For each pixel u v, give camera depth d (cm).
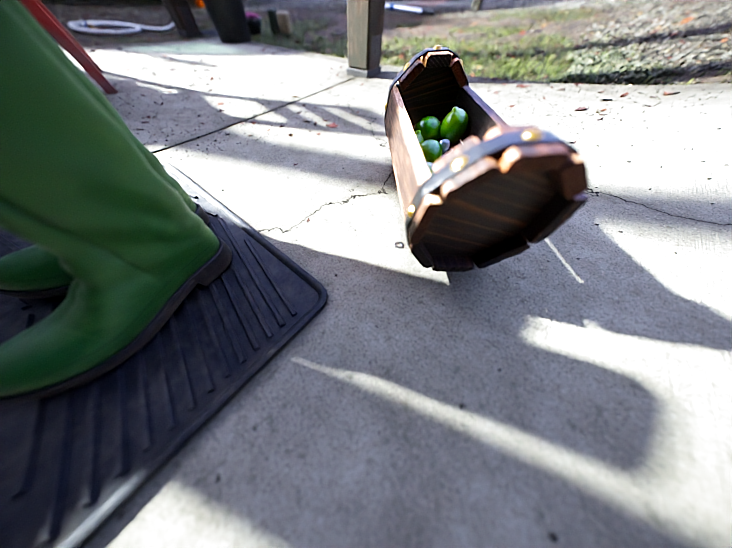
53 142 17.1
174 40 168.1
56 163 17.5
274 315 31.1
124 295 25.2
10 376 22.6
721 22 115.0
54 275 31.2
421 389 25.5
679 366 26.9
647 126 63.4
